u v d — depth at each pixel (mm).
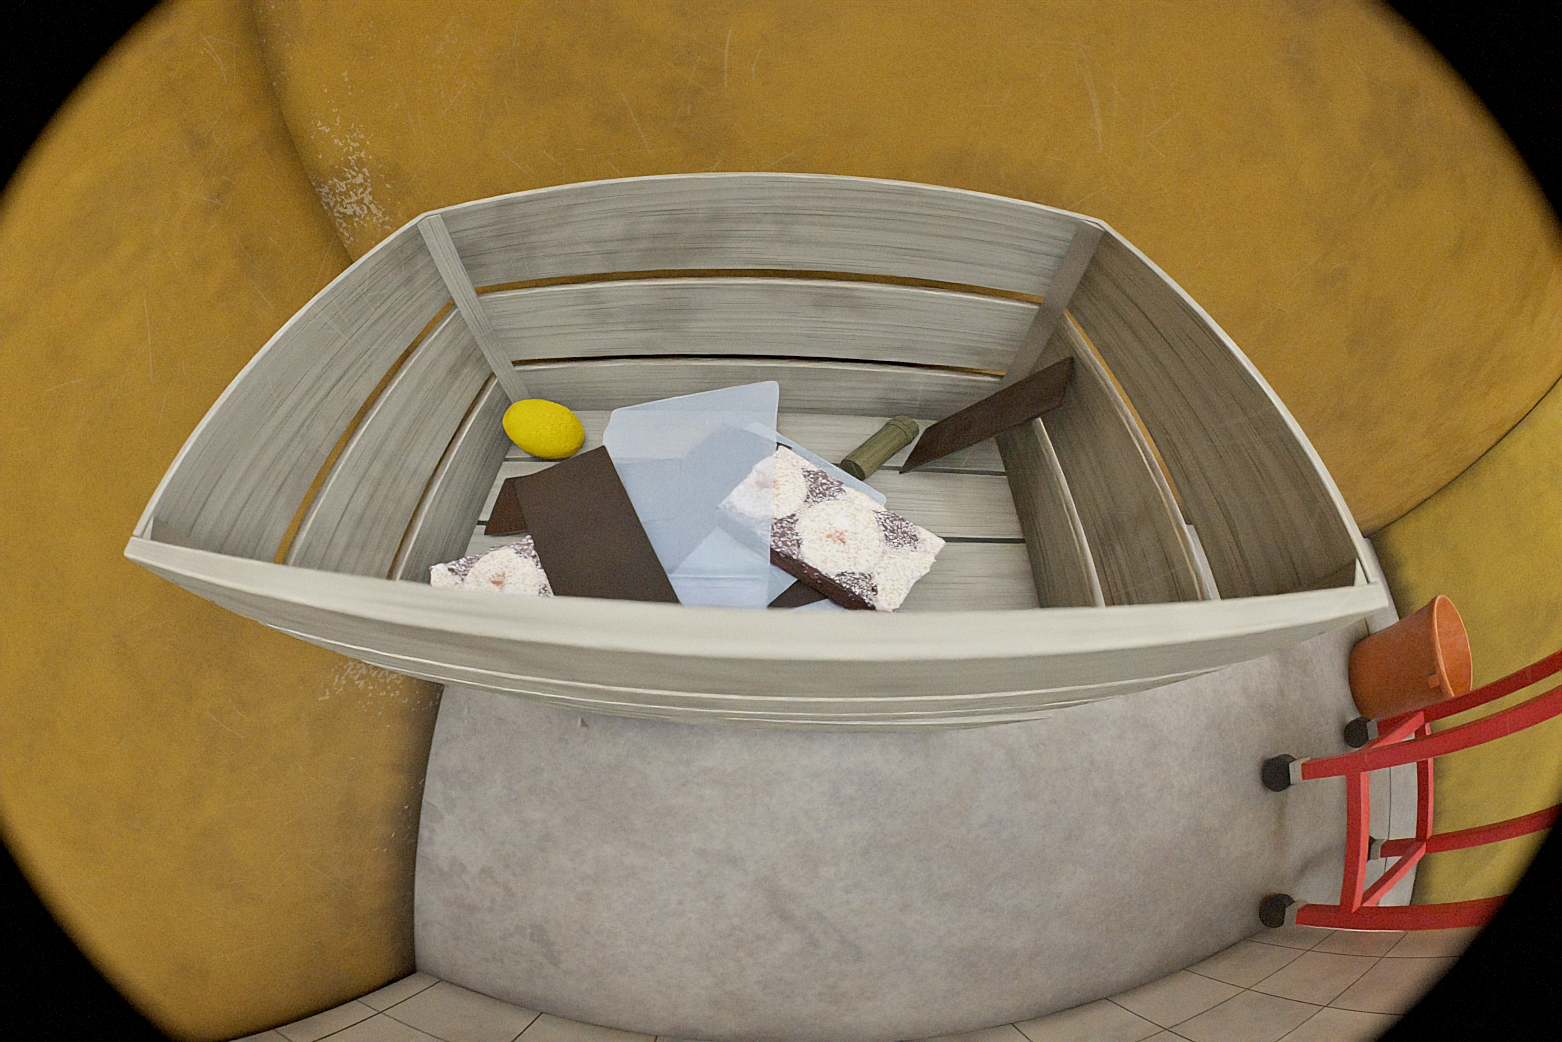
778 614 90
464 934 355
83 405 97
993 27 157
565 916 395
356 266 203
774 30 181
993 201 248
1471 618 330
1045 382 313
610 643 86
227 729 217
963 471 437
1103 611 90
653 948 380
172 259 135
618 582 292
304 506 339
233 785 201
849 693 141
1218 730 512
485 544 380
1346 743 444
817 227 282
